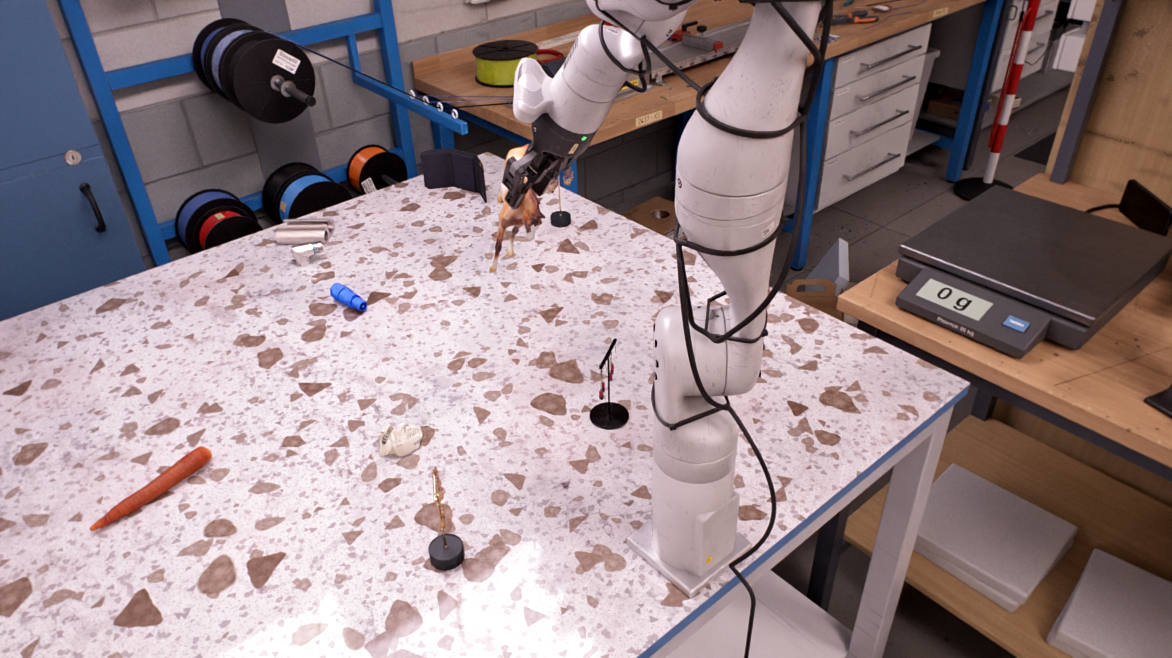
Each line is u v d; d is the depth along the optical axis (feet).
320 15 7.808
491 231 5.638
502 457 3.815
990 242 4.852
